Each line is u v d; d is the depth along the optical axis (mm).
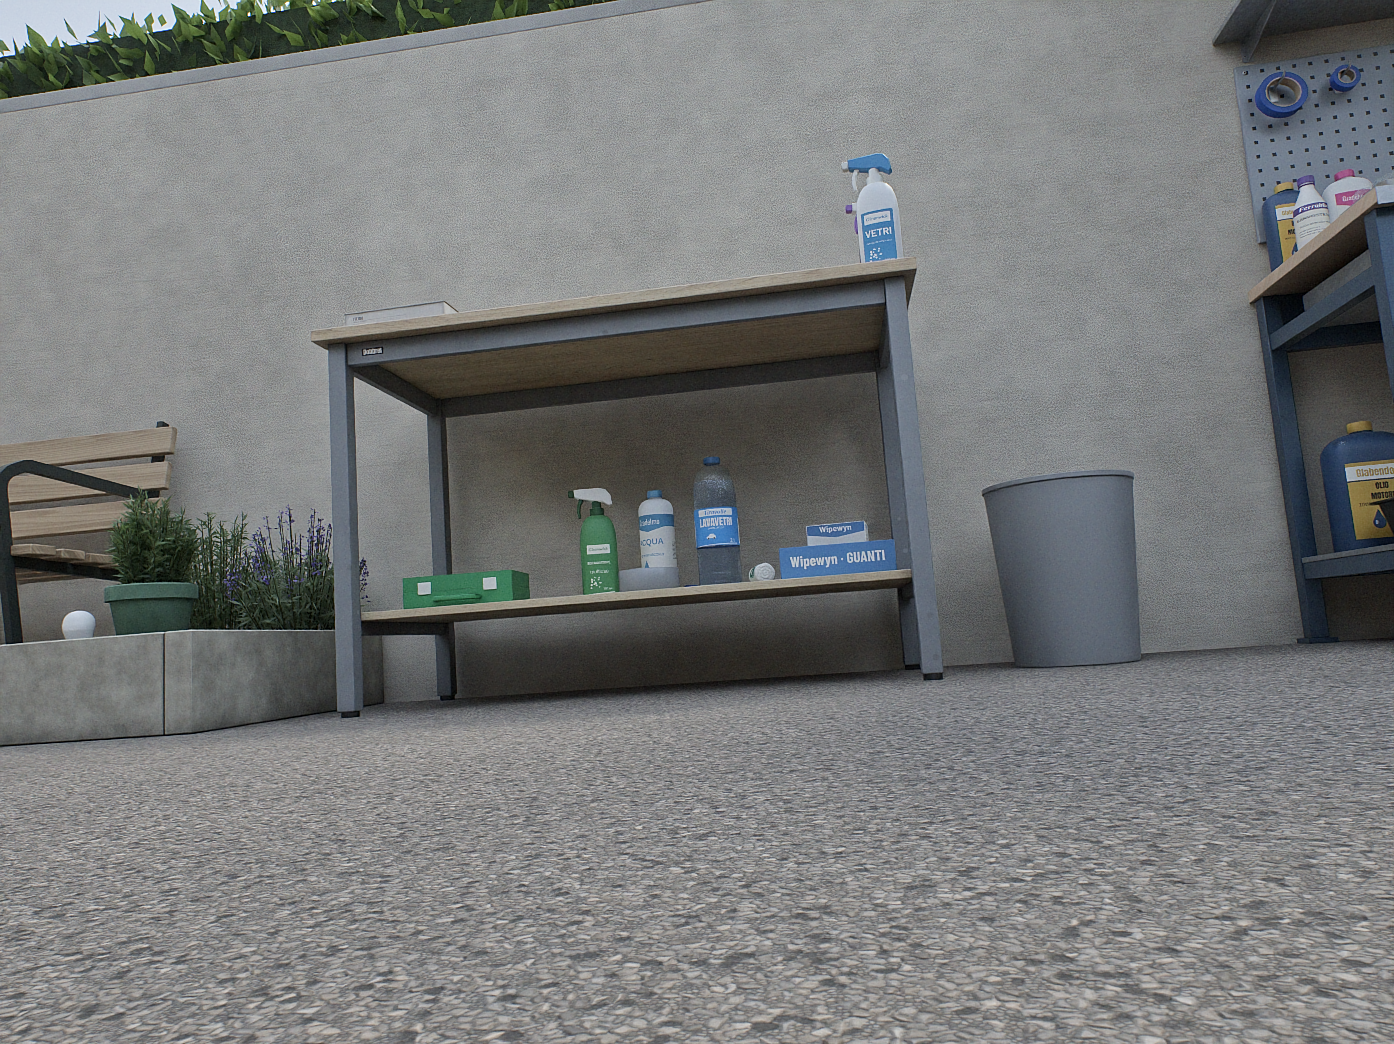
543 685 2565
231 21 3434
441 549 2553
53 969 369
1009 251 2512
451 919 397
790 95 2646
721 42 2692
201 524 2488
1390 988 263
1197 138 2474
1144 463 2406
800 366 2477
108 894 493
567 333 2038
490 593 2166
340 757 1142
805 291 1973
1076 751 753
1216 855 413
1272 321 2349
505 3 3338
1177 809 511
